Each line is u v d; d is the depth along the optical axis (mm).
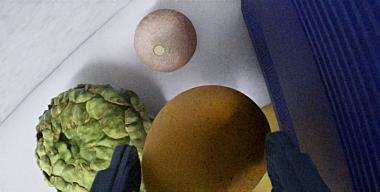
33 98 357
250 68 319
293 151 130
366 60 75
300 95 163
